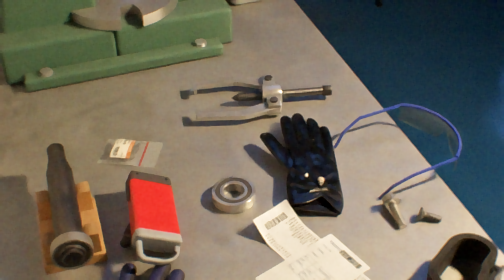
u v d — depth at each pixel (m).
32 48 1.212
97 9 1.257
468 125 2.604
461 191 2.327
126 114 1.170
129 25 1.256
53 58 1.236
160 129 1.137
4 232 0.962
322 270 0.901
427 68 2.906
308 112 1.168
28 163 1.075
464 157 2.462
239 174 1.050
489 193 2.318
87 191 0.952
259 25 1.395
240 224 0.969
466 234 0.894
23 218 0.983
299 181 1.004
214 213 0.986
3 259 0.924
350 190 1.019
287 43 1.340
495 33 3.120
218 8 1.300
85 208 0.968
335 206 0.976
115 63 1.252
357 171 1.051
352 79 1.242
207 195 1.015
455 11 3.281
